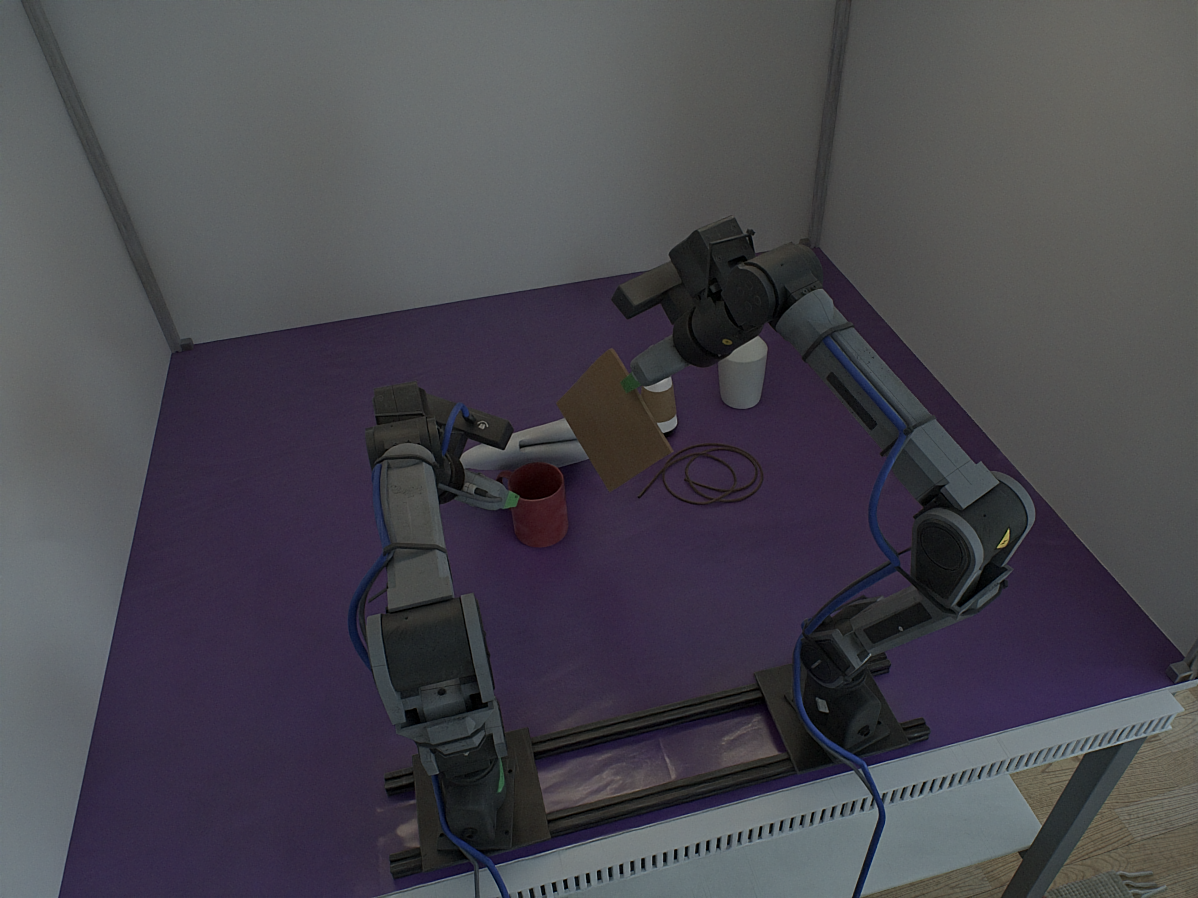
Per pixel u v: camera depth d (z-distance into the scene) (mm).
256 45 1458
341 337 1760
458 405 977
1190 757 1831
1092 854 1692
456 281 1815
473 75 1570
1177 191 1014
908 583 1242
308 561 1316
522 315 1795
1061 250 1216
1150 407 1114
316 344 1745
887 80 1562
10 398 1067
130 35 1406
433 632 658
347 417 1569
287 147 1570
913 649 1160
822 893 1437
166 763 1078
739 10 1612
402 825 1008
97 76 1430
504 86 1595
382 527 746
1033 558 1267
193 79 1467
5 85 1218
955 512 729
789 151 1813
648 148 1735
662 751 1065
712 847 1005
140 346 1566
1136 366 1124
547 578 1274
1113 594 1214
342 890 957
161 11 1396
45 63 1377
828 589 1239
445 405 1049
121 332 1485
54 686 1041
